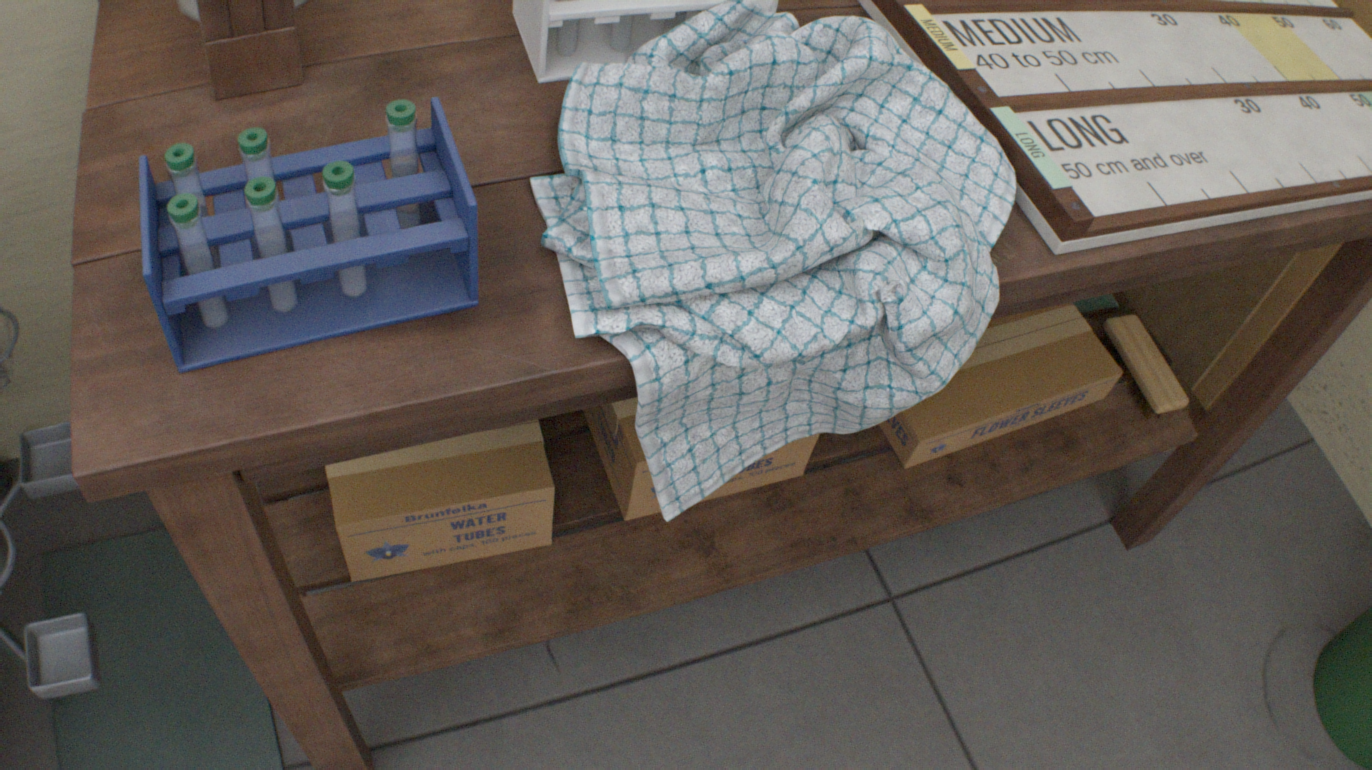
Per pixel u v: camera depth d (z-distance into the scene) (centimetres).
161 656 119.2
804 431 72.2
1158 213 68.9
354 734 102.0
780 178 58.7
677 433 65.2
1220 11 93.1
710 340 56.7
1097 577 148.8
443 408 54.2
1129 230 68.3
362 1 73.6
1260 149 78.7
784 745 127.1
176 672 118.4
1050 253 67.3
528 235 61.1
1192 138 77.4
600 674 129.4
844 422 70.1
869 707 131.8
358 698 122.2
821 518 117.2
